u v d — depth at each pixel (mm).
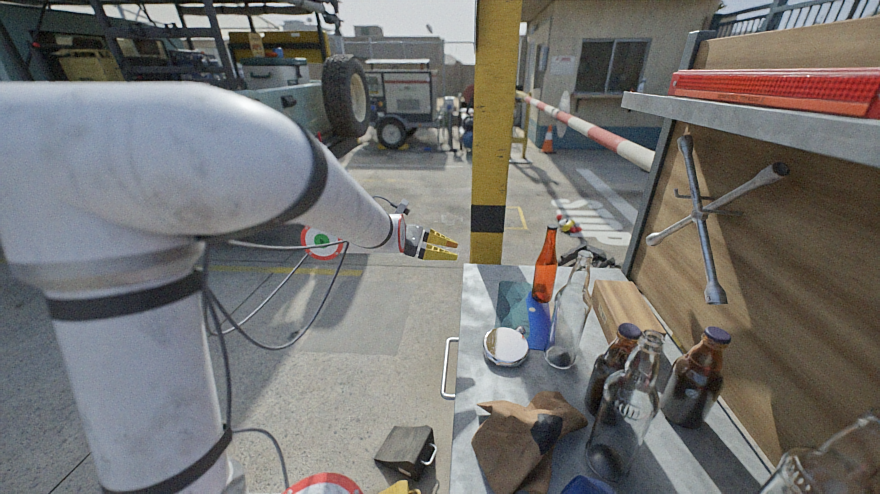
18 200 211
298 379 1632
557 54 5835
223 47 2125
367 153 6213
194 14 3411
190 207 225
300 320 2021
